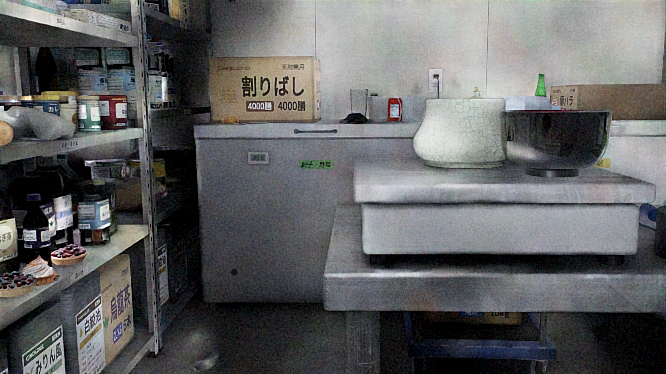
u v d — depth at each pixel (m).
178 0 2.925
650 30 3.228
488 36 3.260
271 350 2.407
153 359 2.336
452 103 0.733
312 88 2.808
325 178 2.732
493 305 0.617
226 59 2.817
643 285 0.609
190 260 2.988
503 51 3.268
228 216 2.772
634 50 3.245
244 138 2.734
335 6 3.264
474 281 0.614
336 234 0.794
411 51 3.285
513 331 2.135
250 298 2.825
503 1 3.231
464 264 0.648
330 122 2.839
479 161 0.731
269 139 2.727
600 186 0.612
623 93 2.739
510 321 2.186
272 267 2.800
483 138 0.720
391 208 0.632
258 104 2.836
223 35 3.307
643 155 2.669
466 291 0.616
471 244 0.634
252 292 2.821
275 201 2.755
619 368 2.232
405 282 0.617
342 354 2.363
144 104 2.231
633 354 2.351
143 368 2.260
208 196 2.762
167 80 2.798
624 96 2.741
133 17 2.197
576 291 0.612
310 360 2.312
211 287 2.824
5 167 1.853
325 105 3.342
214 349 2.422
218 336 2.553
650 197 0.611
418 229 0.634
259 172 2.738
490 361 2.293
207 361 2.313
